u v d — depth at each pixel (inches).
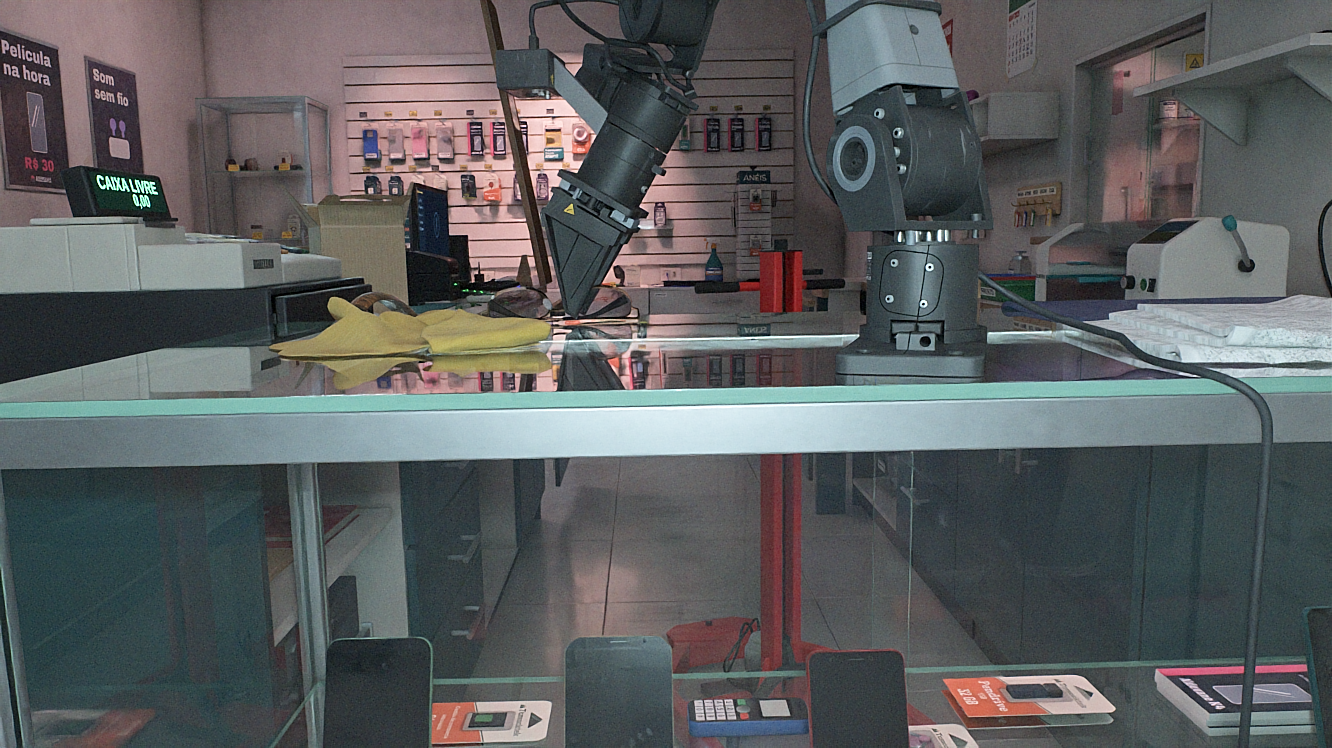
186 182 209.71
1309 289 68.15
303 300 42.42
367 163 222.73
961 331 21.57
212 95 220.67
